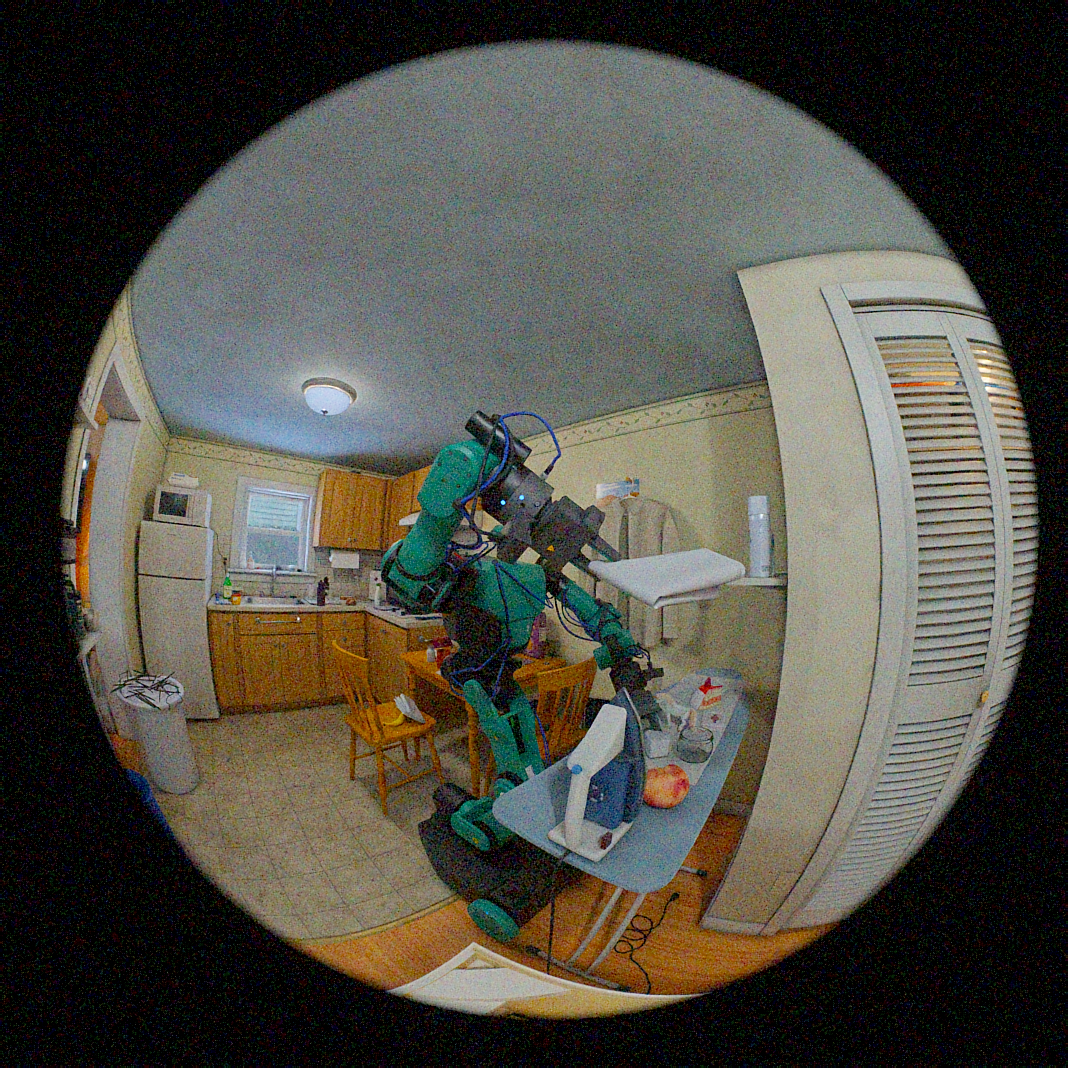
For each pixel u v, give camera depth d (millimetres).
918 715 401
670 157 438
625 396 1736
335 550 2817
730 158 390
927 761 334
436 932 553
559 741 1411
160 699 731
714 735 733
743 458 1450
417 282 903
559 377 1573
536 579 1016
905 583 476
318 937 305
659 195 565
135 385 739
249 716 1709
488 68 194
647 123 349
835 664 574
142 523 1160
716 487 1531
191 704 1291
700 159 422
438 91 245
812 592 638
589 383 1620
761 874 520
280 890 457
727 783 1274
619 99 290
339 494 2749
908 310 453
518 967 148
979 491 350
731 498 1479
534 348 1332
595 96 289
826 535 629
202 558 1549
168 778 566
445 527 488
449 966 134
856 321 544
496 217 671
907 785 350
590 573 494
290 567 2595
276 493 2574
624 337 1224
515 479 438
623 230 705
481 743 2108
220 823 618
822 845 434
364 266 785
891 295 450
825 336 620
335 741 1783
